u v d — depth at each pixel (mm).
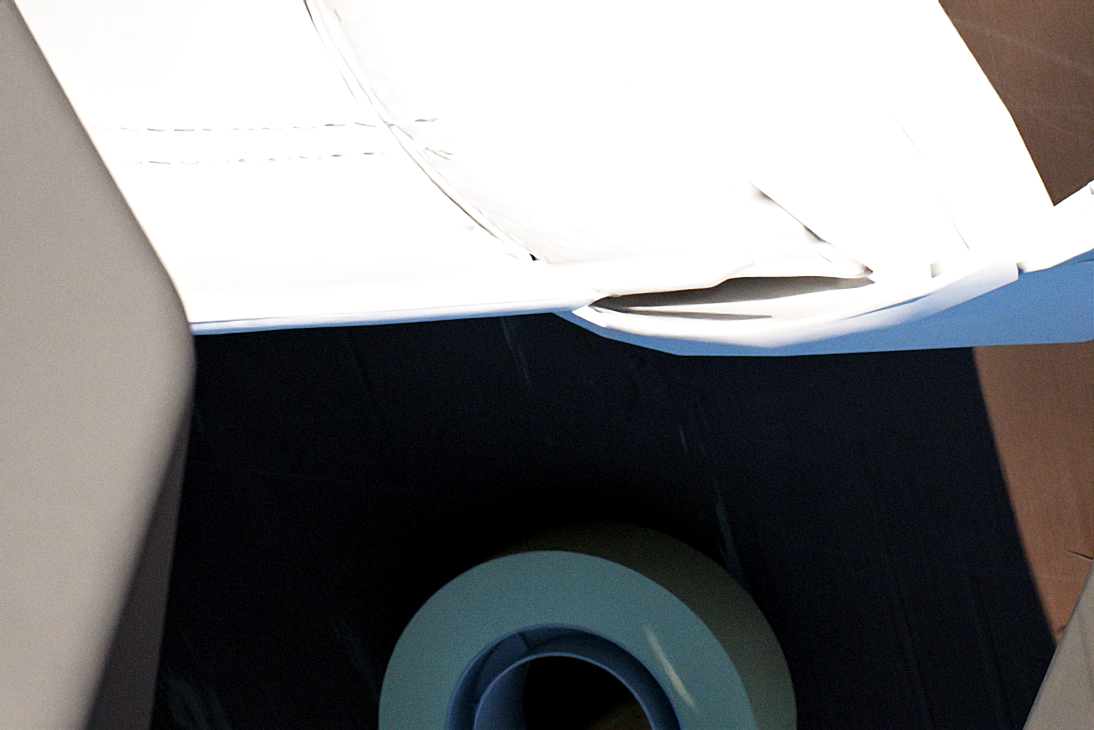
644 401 368
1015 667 375
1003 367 352
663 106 239
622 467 374
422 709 370
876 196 223
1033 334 182
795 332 169
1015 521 363
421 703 370
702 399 365
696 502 374
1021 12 327
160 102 239
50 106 52
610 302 204
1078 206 159
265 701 412
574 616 361
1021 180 222
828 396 360
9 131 51
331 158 224
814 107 237
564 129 236
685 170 229
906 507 366
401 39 246
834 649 381
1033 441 356
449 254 204
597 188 226
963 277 157
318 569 396
